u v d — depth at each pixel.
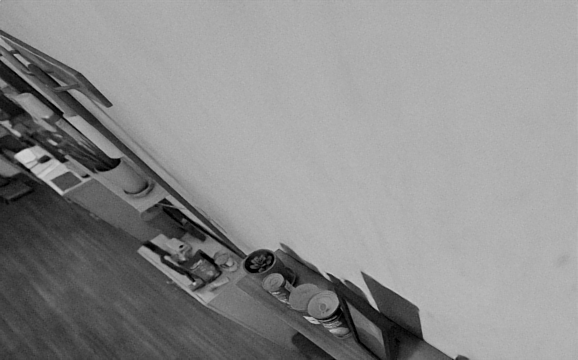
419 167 0.178
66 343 2.163
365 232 0.309
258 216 0.547
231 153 0.355
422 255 0.274
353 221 0.304
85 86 0.472
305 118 0.207
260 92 0.213
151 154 0.679
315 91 0.178
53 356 2.116
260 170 0.344
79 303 2.326
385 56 0.132
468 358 0.484
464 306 0.314
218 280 1.341
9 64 0.852
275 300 0.618
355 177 0.231
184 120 0.358
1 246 2.627
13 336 2.198
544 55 0.098
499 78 0.112
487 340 0.358
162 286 2.390
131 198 0.955
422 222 0.227
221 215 0.806
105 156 0.843
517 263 0.198
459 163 0.157
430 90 0.133
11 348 2.152
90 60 0.384
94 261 2.526
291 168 0.288
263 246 0.813
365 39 0.131
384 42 0.127
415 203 0.212
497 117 0.125
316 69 0.163
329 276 0.611
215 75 0.231
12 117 2.130
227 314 1.409
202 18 0.185
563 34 0.091
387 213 0.248
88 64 0.403
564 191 0.134
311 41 0.150
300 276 0.646
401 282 0.372
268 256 0.577
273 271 0.563
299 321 0.594
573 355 0.258
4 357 2.119
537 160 0.130
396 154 0.181
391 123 0.163
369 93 0.155
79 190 1.865
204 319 2.238
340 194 0.271
